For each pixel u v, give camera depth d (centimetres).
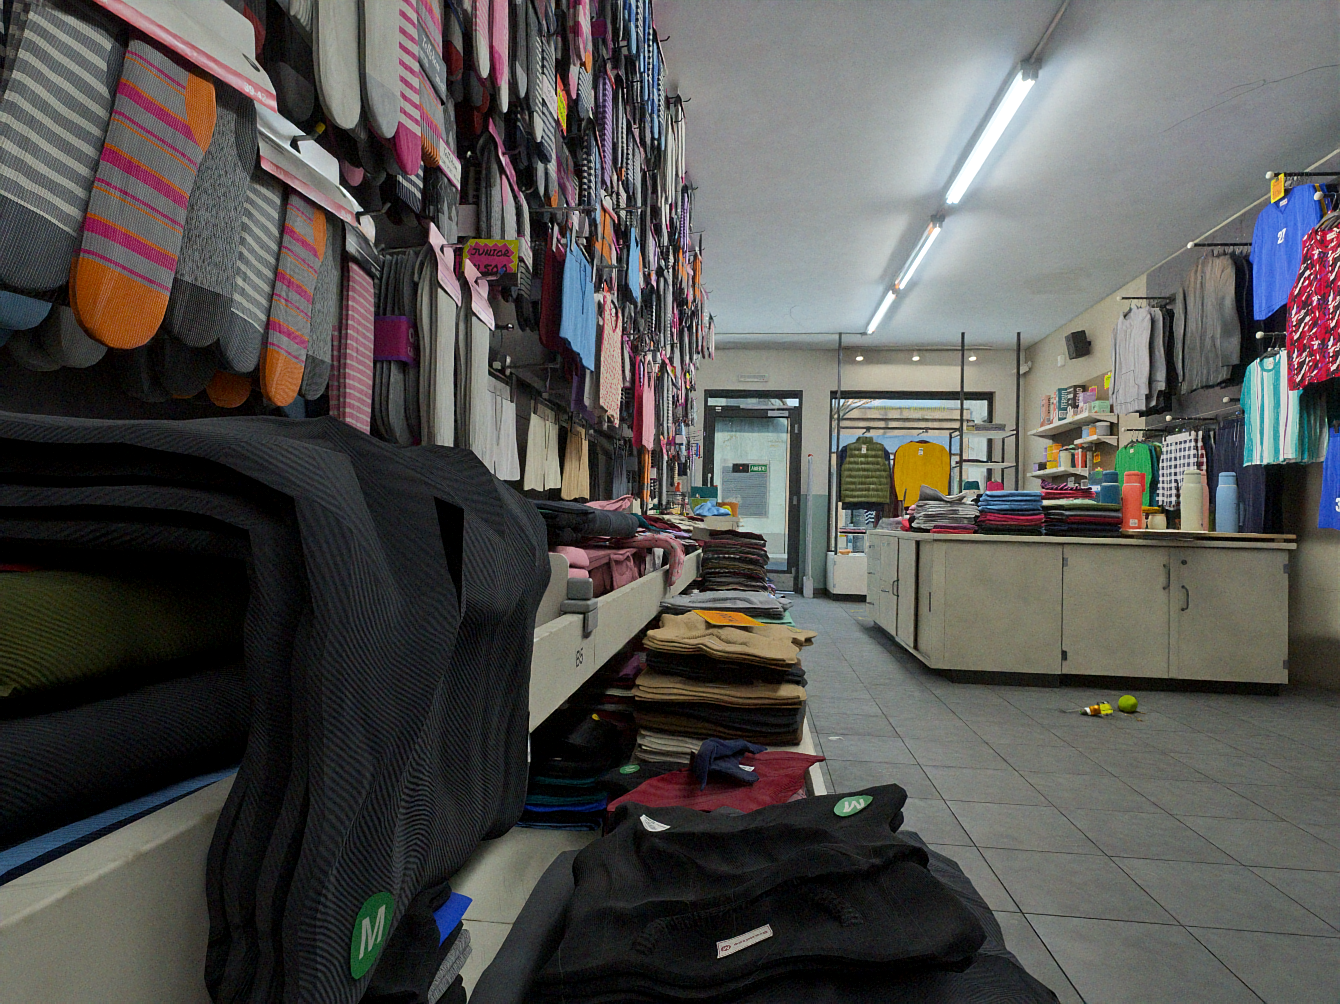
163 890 20.5
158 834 20.6
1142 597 352.2
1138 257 523.6
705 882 40.7
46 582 22.2
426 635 24.8
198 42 54.1
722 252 534.9
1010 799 206.4
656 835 47.4
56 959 17.3
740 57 310.8
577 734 108.6
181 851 21.1
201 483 24.3
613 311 250.2
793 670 97.0
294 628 22.2
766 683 94.4
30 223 43.6
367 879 23.3
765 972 33.8
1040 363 753.2
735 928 37.0
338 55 68.2
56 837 22.7
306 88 83.4
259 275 68.8
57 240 45.3
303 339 75.3
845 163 399.2
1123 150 378.1
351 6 70.3
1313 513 382.1
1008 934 137.3
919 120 355.2
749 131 369.2
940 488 752.9
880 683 355.6
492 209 135.2
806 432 819.7
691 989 33.6
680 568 142.4
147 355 65.8
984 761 239.7
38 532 22.2
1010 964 36.0
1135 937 137.4
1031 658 356.6
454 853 31.4
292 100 81.5
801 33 294.7
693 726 93.0
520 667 35.1
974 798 206.4
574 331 160.9
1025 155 385.7
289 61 80.5
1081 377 657.7
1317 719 307.0
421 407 101.6
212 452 23.1
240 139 59.6
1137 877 161.5
